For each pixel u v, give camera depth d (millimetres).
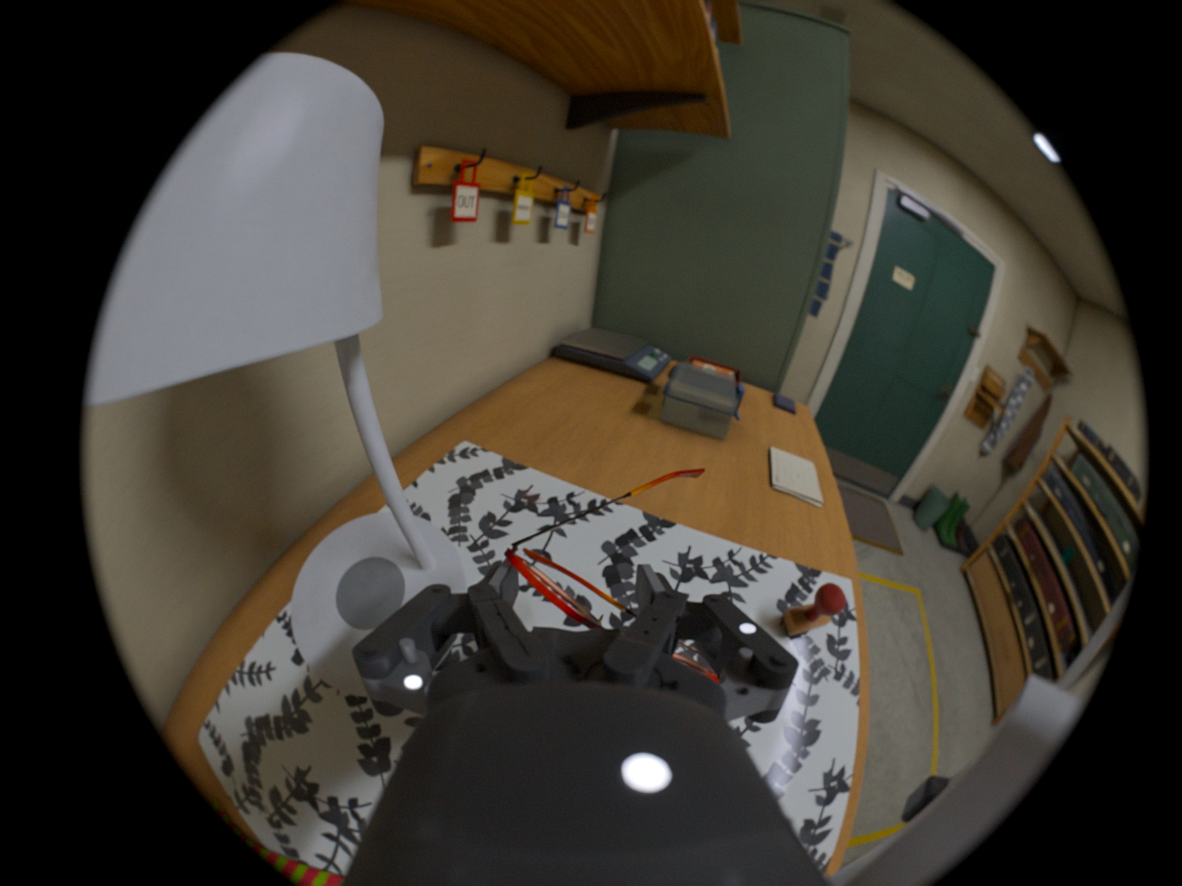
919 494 1701
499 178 299
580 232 580
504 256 414
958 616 953
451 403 440
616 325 804
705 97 253
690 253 629
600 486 370
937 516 1472
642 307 751
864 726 145
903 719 591
